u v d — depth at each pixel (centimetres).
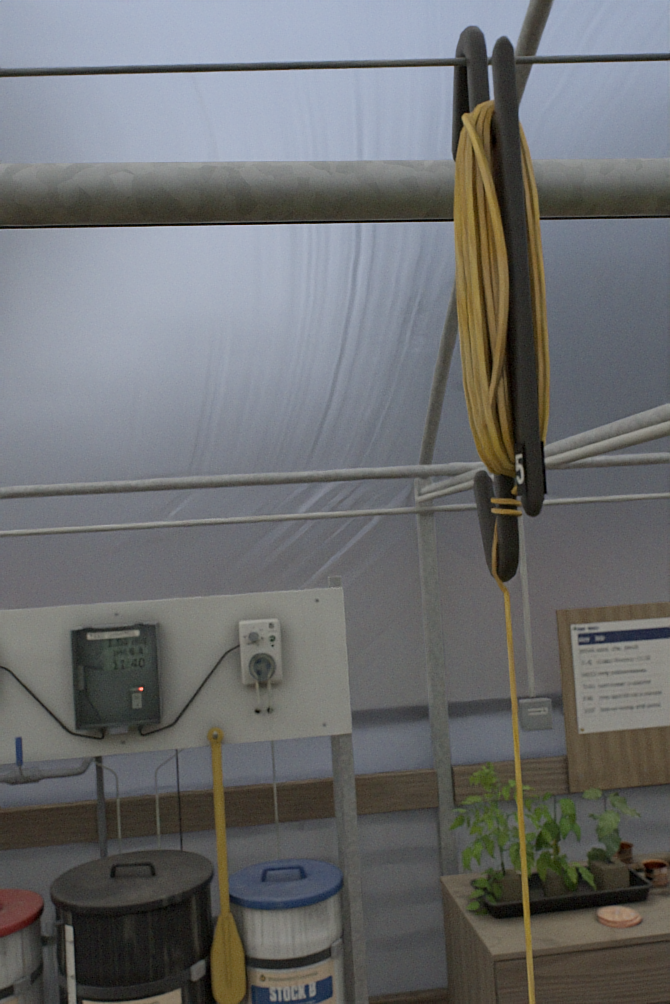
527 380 27.8
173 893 231.5
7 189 48.1
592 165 52.3
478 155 28.7
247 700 246.0
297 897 237.2
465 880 274.1
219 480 244.5
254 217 50.9
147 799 275.9
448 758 289.5
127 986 226.2
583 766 291.9
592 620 295.0
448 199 51.4
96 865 257.6
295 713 247.4
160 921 229.6
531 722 289.5
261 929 237.6
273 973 236.3
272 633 241.9
